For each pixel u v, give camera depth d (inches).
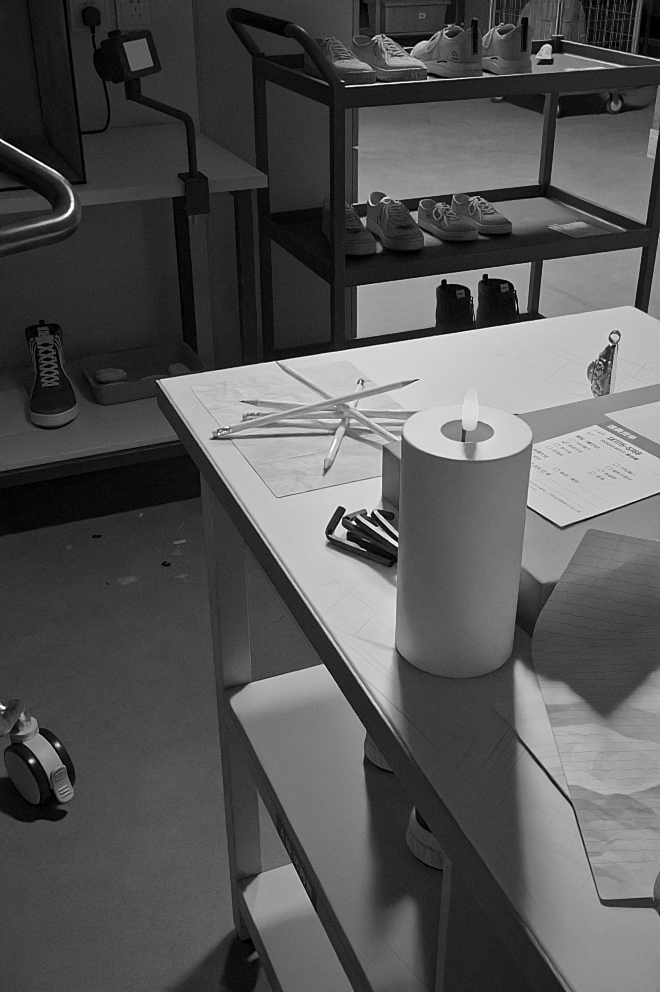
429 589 24.62
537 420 34.05
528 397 39.88
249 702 46.41
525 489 23.92
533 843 21.20
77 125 75.73
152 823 63.23
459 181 202.96
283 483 34.11
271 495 33.48
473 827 21.57
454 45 90.11
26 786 63.25
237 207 81.89
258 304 111.49
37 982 53.99
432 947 35.58
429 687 25.37
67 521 93.68
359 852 39.13
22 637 79.10
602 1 281.77
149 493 97.99
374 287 148.72
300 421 38.10
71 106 76.26
